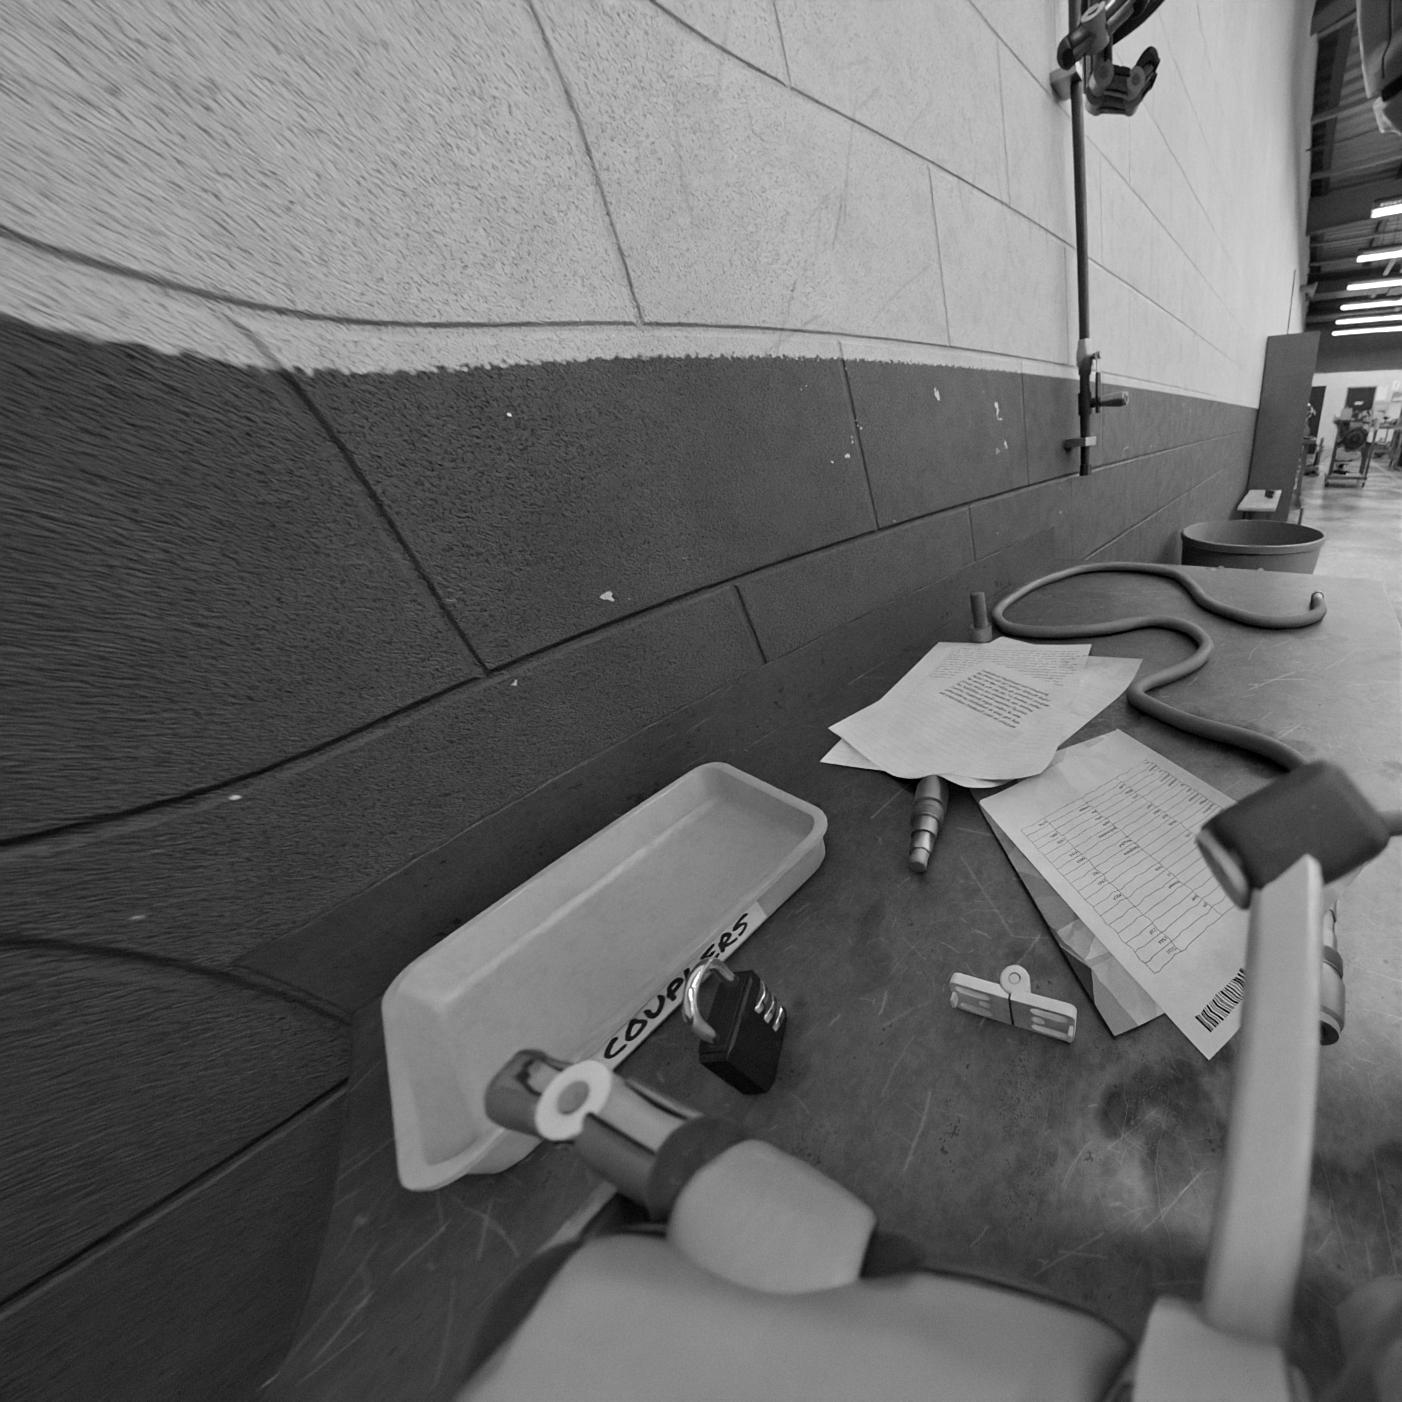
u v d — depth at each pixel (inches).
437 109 7.30
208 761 6.88
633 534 12.83
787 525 17.14
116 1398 8.04
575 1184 6.23
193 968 7.17
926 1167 6.38
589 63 8.65
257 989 7.77
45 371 5.61
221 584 6.64
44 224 5.56
